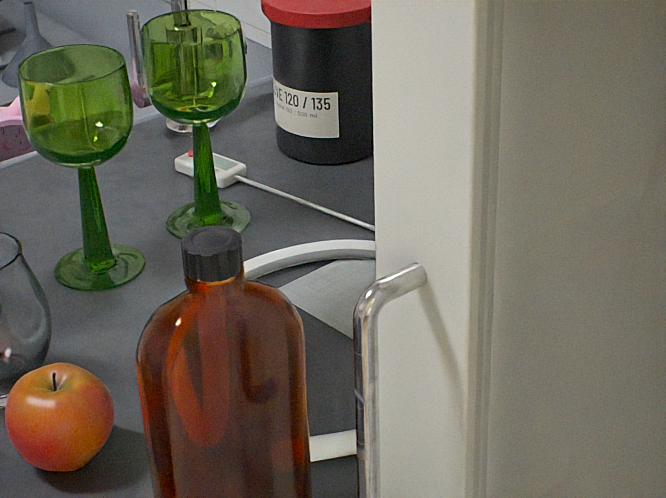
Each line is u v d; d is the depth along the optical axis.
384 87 0.591
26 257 1.081
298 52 1.164
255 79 1.525
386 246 0.633
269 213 1.137
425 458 0.670
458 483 0.653
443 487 0.666
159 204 1.157
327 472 0.832
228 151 1.249
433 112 0.569
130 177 1.205
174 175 1.207
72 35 1.873
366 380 0.617
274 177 1.198
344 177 1.194
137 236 1.108
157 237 1.105
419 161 0.589
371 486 0.650
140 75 1.233
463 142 0.560
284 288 1.024
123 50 1.772
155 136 1.283
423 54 0.561
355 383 0.622
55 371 0.828
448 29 0.542
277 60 1.190
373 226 1.094
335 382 0.917
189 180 1.197
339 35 1.151
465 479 0.650
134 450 0.856
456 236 0.586
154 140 1.274
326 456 0.832
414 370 0.650
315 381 0.918
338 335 0.968
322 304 1.002
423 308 0.626
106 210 1.150
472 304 0.599
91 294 1.028
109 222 1.130
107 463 0.845
